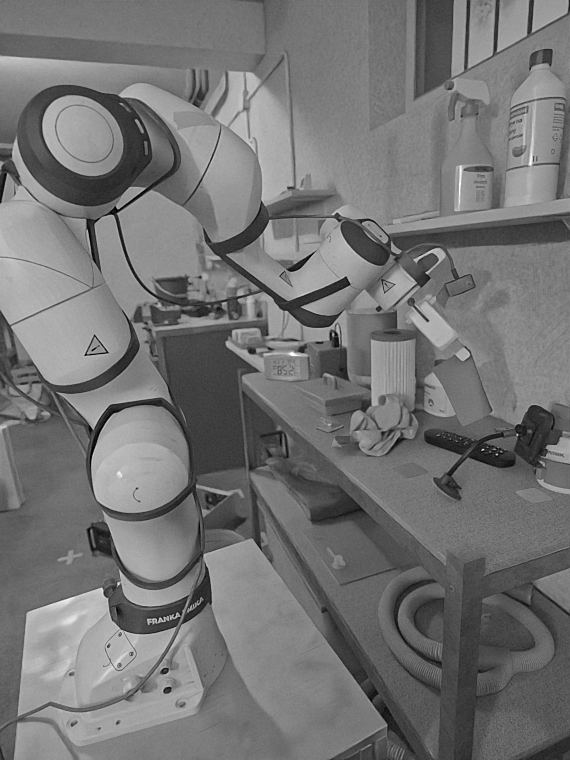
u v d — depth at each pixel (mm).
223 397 2737
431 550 624
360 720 562
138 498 456
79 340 476
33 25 1817
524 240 940
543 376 944
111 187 441
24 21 1805
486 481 781
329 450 942
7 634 1650
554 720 744
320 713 574
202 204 561
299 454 2519
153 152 503
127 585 580
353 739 541
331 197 1720
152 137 498
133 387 563
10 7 1781
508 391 1039
